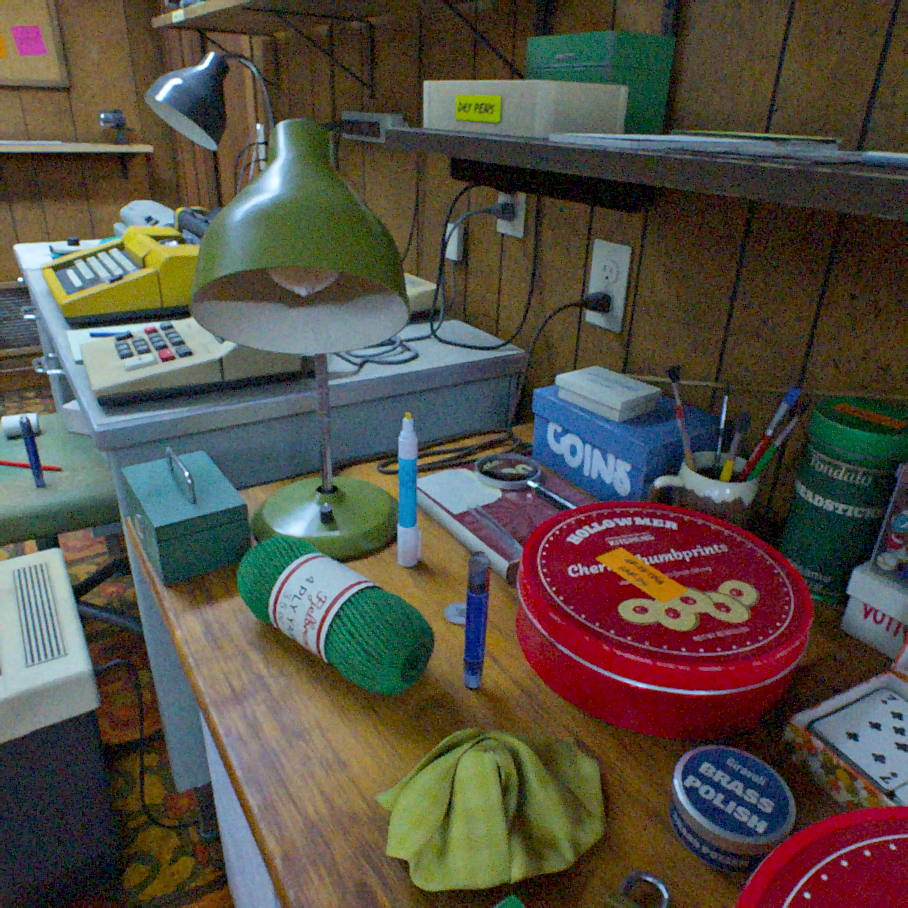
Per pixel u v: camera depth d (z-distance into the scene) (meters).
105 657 1.526
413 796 0.441
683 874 0.448
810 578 0.705
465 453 0.968
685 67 0.814
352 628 0.546
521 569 0.618
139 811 1.202
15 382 2.843
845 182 0.377
